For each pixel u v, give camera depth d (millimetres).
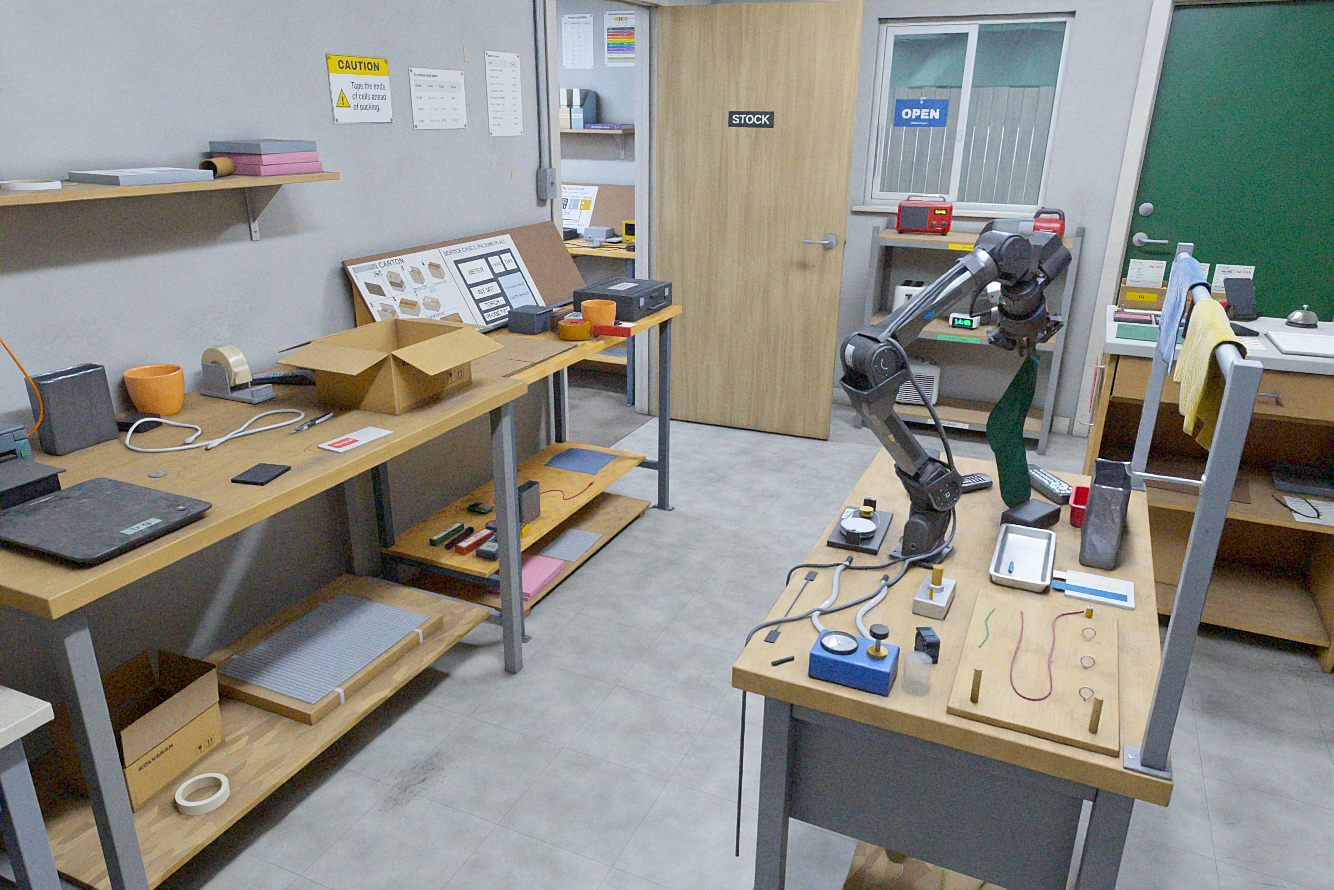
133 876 1627
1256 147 4173
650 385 4996
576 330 3023
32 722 1373
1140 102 4219
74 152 1990
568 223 5456
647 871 2045
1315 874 2076
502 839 2129
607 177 5437
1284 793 2314
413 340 2455
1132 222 4461
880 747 1314
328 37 2564
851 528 1639
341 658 2396
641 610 3092
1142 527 1729
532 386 3817
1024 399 1698
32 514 1582
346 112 2660
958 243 4373
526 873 2037
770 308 4553
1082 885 1201
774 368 4648
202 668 2101
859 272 4999
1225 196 4277
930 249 4808
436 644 2525
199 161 2260
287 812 2207
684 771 2349
